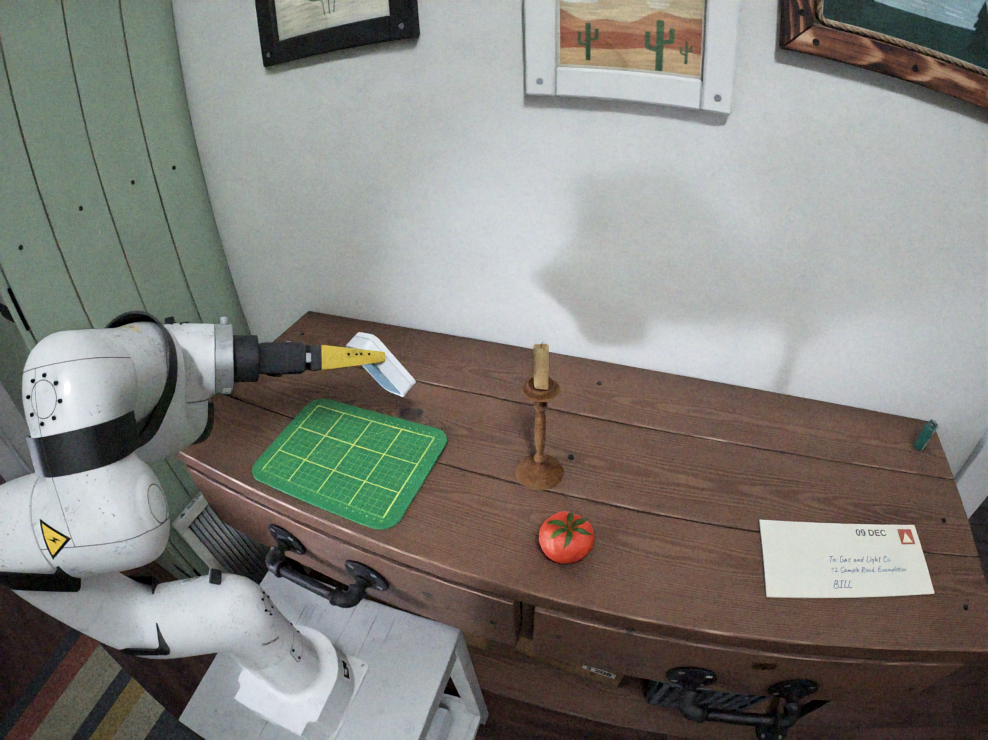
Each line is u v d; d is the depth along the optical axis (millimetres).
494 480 587
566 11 483
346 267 852
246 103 713
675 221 603
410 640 591
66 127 522
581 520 482
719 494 543
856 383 620
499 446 634
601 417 669
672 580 456
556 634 497
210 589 363
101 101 569
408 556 506
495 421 673
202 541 966
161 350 333
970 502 614
